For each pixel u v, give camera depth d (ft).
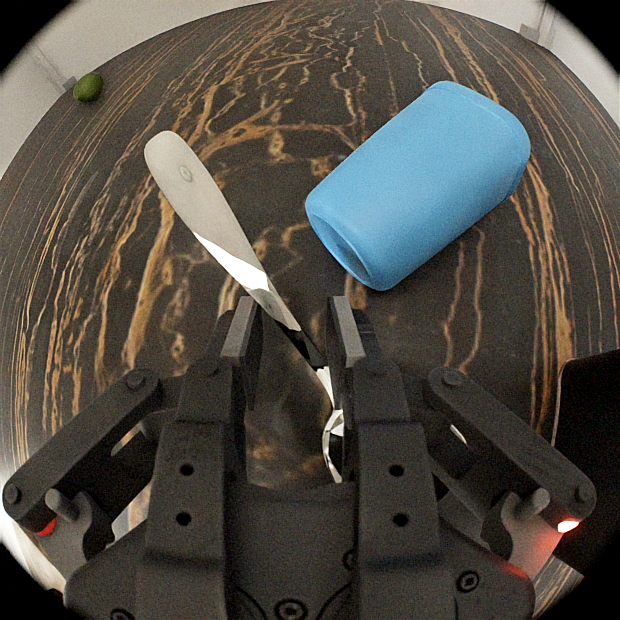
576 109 0.527
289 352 0.422
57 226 0.615
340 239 0.333
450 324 0.402
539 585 0.192
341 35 0.722
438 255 0.433
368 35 0.709
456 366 0.384
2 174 1.173
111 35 1.091
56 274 0.554
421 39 0.685
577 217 0.414
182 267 0.487
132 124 0.697
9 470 0.410
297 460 0.376
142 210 0.548
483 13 0.817
